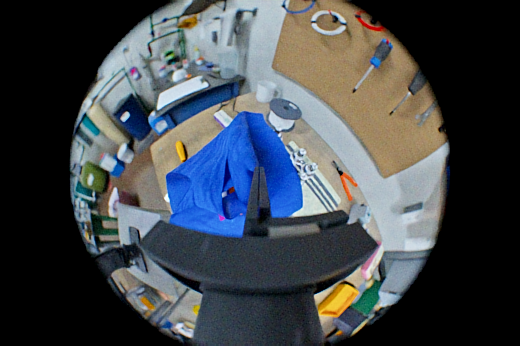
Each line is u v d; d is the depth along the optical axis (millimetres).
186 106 456
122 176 831
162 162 274
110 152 695
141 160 1015
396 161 157
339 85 209
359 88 162
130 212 189
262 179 81
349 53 104
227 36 234
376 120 173
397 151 143
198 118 356
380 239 269
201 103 514
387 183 221
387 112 126
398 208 177
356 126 247
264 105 427
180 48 608
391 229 212
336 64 163
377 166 246
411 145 86
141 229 185
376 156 226
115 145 771
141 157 1029
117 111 392
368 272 161
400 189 164
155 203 888
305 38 150
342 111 260
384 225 258
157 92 388
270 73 386
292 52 227
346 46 91
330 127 353
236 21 163
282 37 190
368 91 144
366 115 195
